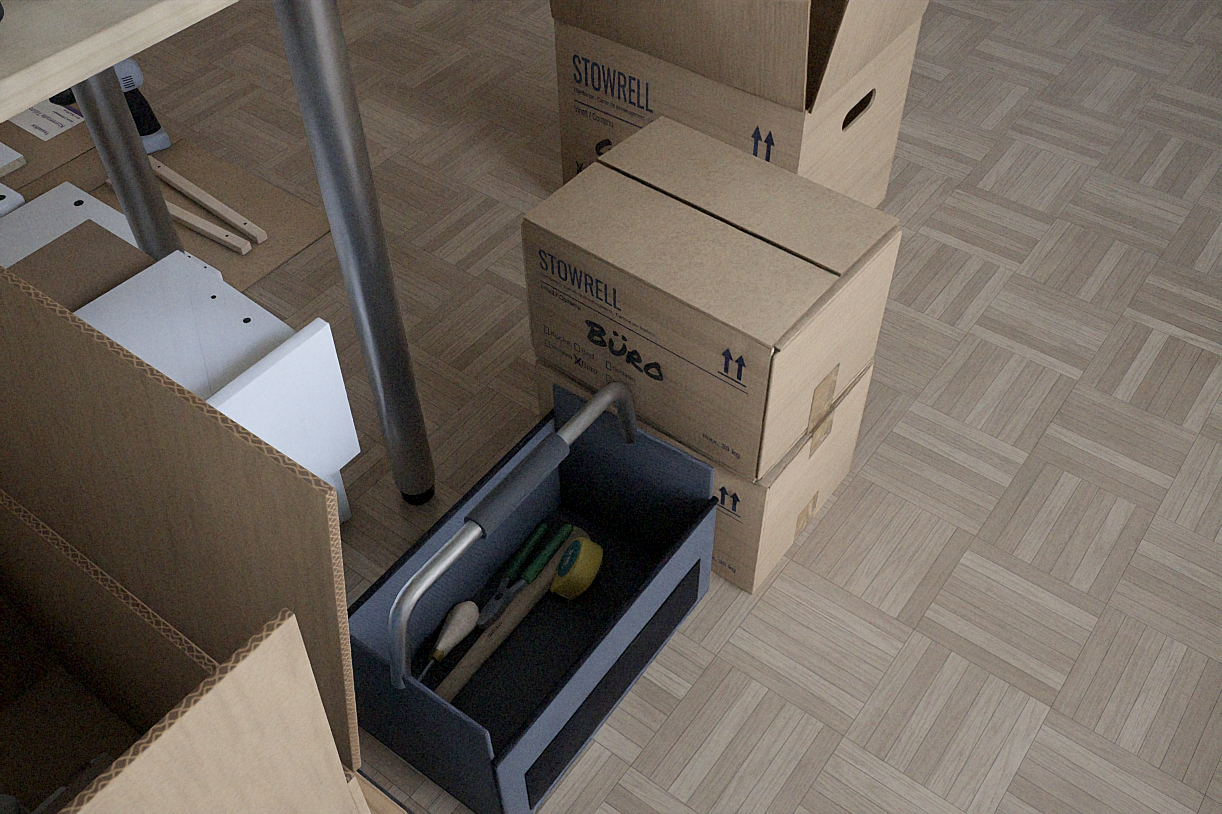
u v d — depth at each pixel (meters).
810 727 1.185
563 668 1.229
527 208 1.785
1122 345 1.562
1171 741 1.171
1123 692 1.208
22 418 0.494
